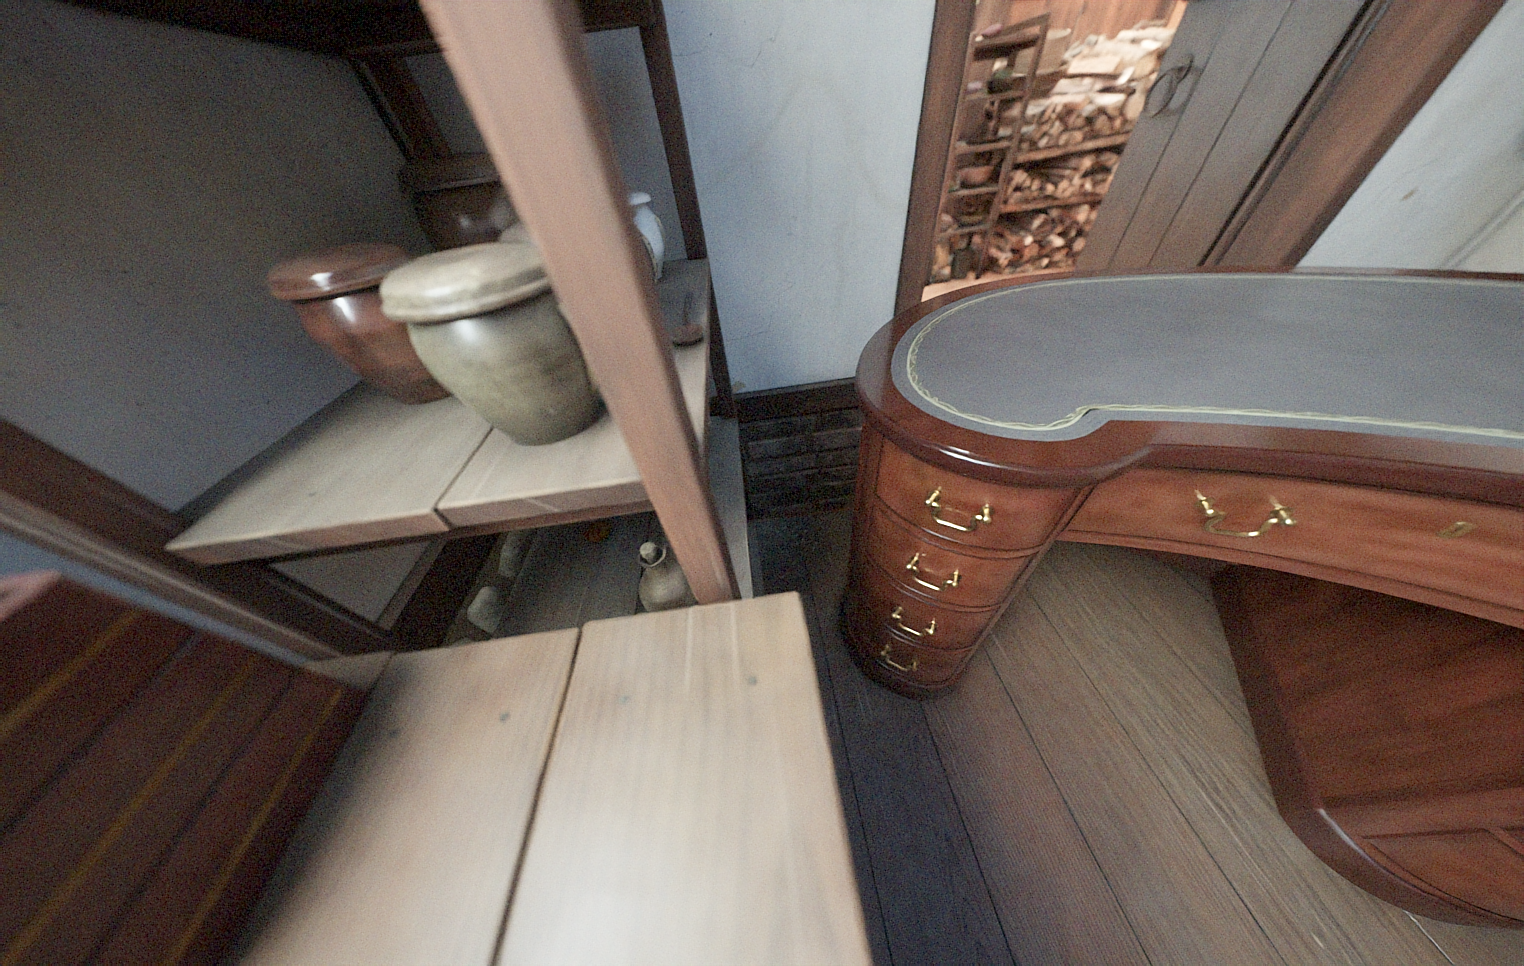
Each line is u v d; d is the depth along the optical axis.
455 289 0.227
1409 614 0.671
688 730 0.232
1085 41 2.953
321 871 0.201
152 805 0.168
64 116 0.320
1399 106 0.775
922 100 0.705
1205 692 0.927
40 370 0.292
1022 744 0.888
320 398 0.480
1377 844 0.645
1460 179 0.893
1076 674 0.982
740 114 0.690
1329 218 0.910
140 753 0.167
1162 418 0.437
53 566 0.286
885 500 0.608
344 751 0.242
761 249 0.842
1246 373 0.485
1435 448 0.366
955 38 0.644
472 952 0.175
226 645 0.199
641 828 0.201
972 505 0.491
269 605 0.326
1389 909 0.669
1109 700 0.934
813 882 0.181
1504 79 0.771
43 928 0.140
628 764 0.222
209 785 0.185
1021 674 0.995
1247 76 0.981
